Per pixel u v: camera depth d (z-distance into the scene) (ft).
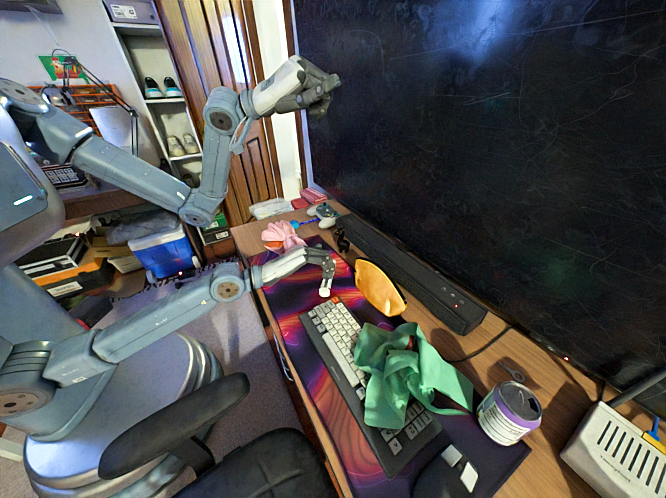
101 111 4.465
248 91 1.687
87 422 2.612
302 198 4.307
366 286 2.140
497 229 1.673
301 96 1.544
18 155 1.589
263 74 6.355
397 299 1.878
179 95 5.123
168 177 2.527
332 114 2.985
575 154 1.197
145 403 2.754
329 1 2.339
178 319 1.774
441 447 1.318
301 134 4.631
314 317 1.991
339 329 1.874
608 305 1.289
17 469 2.979
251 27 5.760
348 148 2.938
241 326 4.638
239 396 1.706
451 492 1.093
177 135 6.239
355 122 2.641
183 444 1.745
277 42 6.386
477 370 1.666
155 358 3.202
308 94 1.521
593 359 1.438
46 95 3.761
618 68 0.994
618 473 1.142
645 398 1.289
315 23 2.650
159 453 1.484
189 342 3.412
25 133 1.919
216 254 6.632
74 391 2.586
